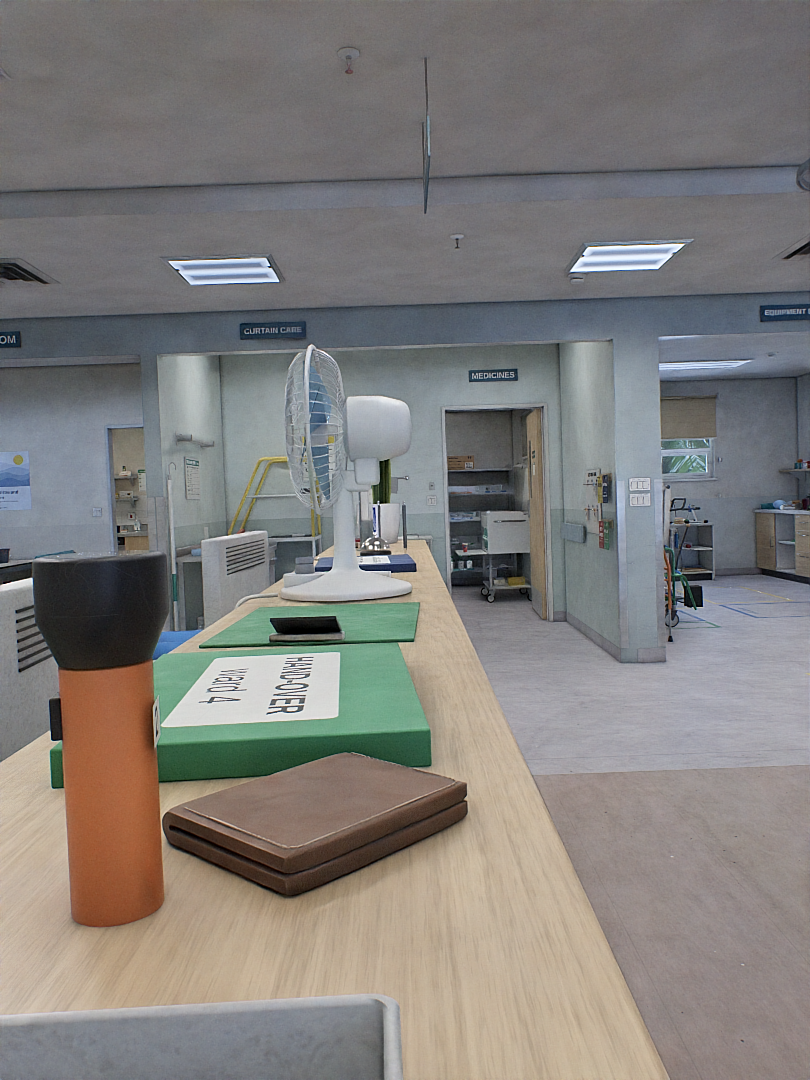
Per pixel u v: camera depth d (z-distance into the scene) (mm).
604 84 3150
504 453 11952
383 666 678
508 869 354
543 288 5746
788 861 2849
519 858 365
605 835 3119
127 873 319
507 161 3846
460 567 11677
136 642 317
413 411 8217
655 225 4460
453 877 349
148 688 328
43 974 287
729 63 3027
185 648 932
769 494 12004
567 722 4667
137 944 304
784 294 6113
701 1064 1863
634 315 6111
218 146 3573
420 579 1620
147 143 3519
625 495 6164
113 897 318
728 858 2889
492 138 3592
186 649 925
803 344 9193
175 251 4614
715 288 5924
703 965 2248
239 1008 213
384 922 314
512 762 495
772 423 11963
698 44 2889
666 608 7893
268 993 271
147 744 326
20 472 8878
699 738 4282
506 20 2701
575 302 6104
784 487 12001
